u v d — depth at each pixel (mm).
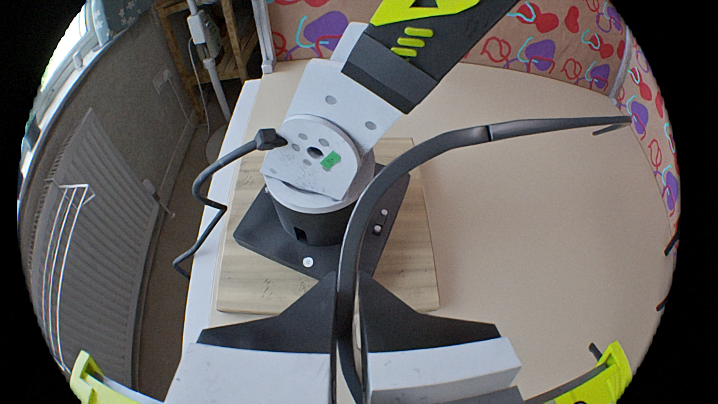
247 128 415
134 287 926
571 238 314
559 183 360
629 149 412
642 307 241
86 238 679
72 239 604
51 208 498
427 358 65
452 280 295
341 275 107
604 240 309
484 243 316
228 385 56
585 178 366
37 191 469
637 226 316
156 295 1098
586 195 349
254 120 424
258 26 426
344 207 239
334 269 274
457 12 87
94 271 700
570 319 259
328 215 241
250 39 1578
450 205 343
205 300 287
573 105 467
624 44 347
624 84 435
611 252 298
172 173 1394
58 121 550
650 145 379
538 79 505
